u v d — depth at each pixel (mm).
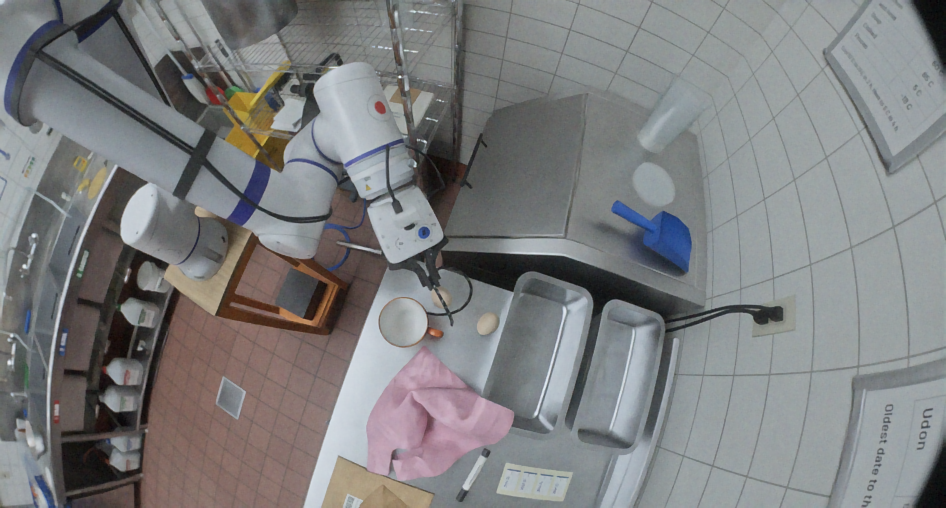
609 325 664
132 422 1106
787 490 179
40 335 563
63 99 102
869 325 143
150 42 986
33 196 513
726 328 504
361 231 1695
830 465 124
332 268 1616
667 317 759
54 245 691
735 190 566
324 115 380
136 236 431
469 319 668
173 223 520
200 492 1122
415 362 627
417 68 1105
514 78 1013
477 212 778
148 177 235
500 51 916
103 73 139
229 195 314
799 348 285
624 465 554
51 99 87
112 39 170
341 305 1560
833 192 250
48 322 650
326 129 390
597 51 774
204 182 283
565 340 623
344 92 353
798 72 305
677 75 707
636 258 572
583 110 702
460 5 745
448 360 639
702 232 597
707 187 697
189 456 1198
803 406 232
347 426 585
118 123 173
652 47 667
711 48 556
